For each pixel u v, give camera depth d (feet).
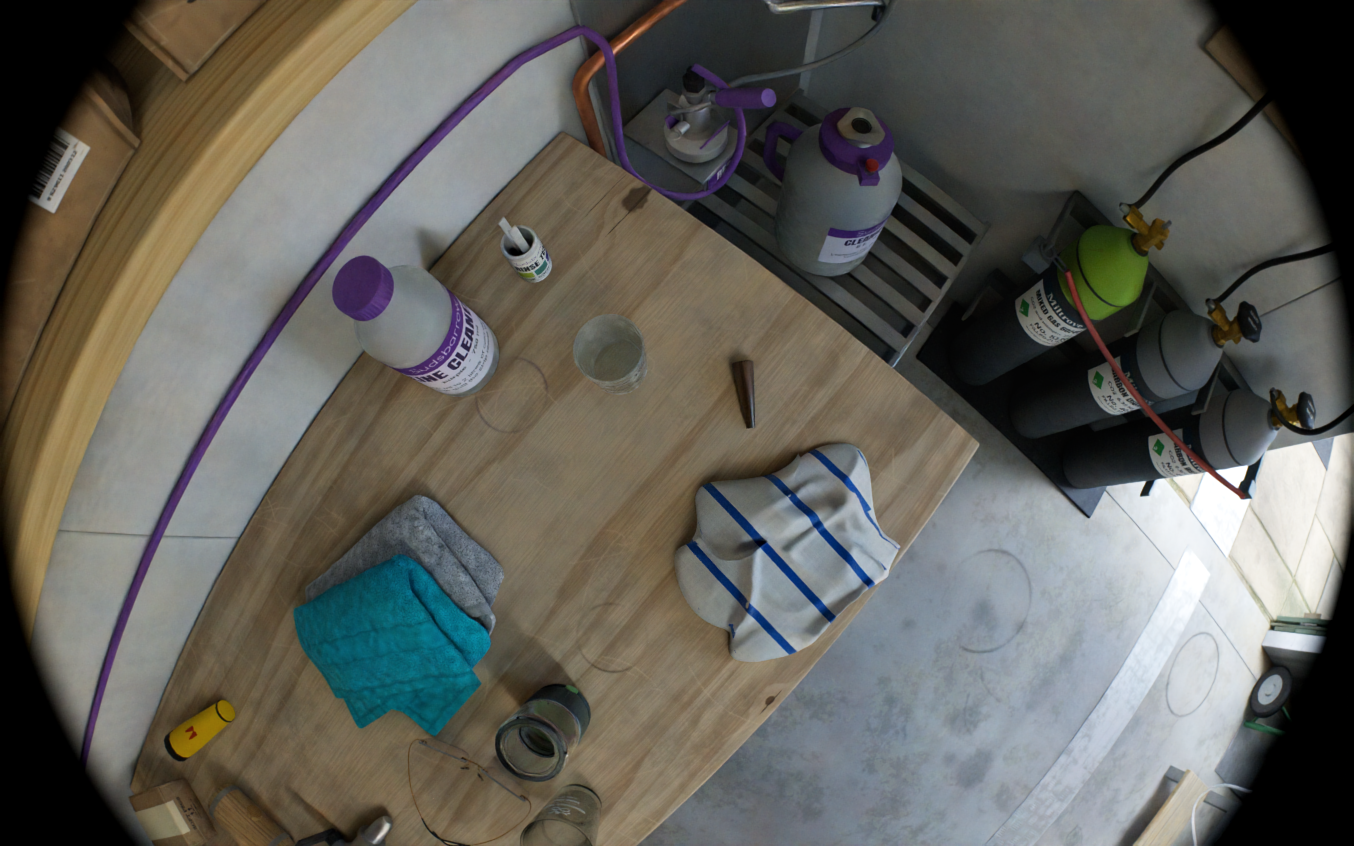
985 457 4.630
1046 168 2.832
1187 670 4.149
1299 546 4.179
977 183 3.425
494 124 1.753
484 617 1.754
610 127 2.267
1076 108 2.298
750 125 3.424
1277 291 1.898
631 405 1.894
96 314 0.398
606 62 1.706
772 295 1.923
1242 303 1.946
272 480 1.934
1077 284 2.705
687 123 2.108
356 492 1.901
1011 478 4.590
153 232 0.411
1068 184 2.789
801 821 4.257
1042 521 4.517
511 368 1.932
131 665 1.543
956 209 3.380
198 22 0.385
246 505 1.860
